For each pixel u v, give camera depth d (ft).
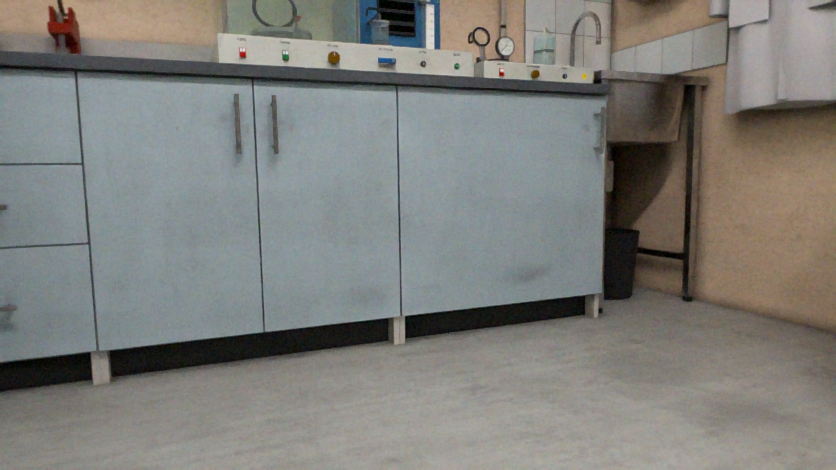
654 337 5.870
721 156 7.078
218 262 4.973
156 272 4.792
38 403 4.387
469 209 5.859
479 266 5.968
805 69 5.657
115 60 4.465
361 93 5.312
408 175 5.568
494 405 4.218
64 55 4.334
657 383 4.604
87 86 4.473
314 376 4.884
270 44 5.023
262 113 4.993
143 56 6.291
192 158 4.813
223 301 5.021
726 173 7.027
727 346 5.535
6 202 4.345
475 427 3.859
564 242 6.351
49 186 4.441
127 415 4.140
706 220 7.332
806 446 3.526
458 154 5.751
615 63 8.636
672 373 4.824
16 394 4.578
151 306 4.802
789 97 5.803
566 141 6.232
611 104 6.766
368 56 5.367
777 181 6.438
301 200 5.196
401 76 5.367
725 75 6.963
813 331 5.998
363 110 5.335
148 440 3.741
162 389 4.638
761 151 6.593
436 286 5.800
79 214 4.537
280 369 5.073
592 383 4.625
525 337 5.940
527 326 6.362
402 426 3.891
